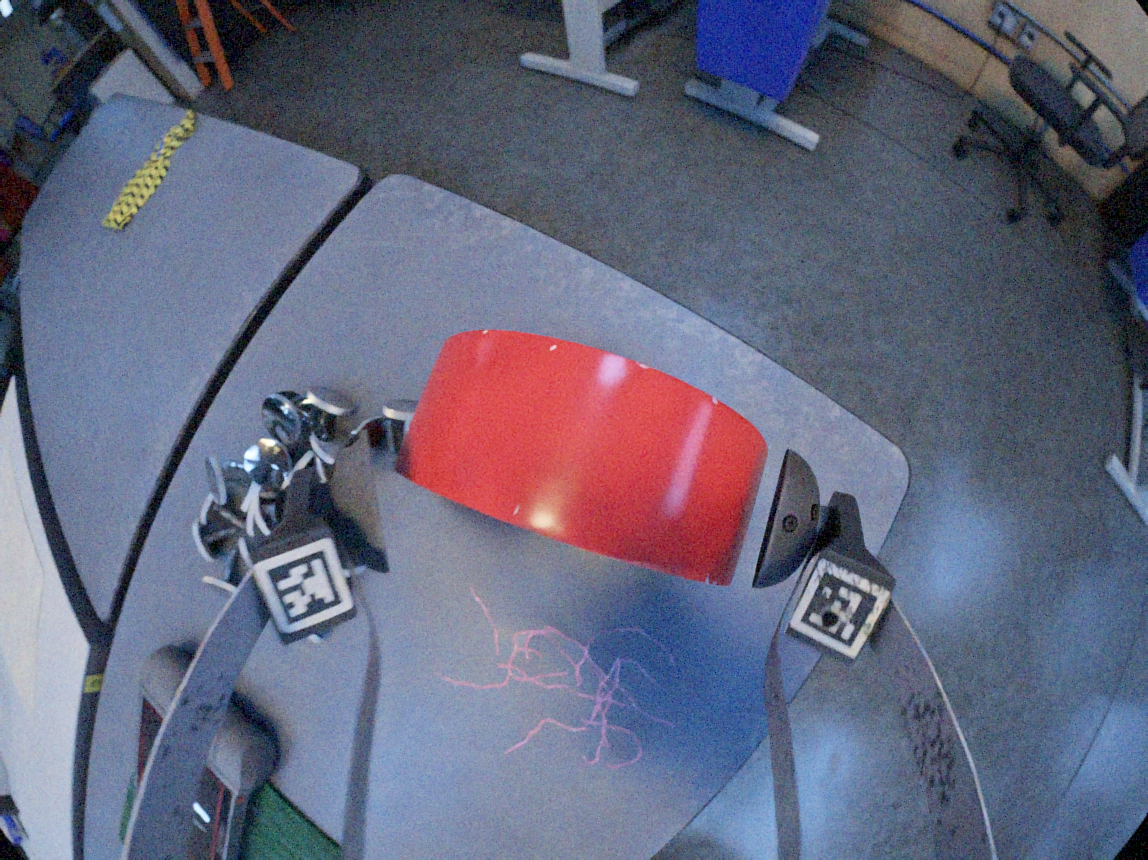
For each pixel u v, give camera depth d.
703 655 0.209
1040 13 0.585
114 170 0.444
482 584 0.230
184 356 0.296
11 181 0.862
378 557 0.104
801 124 1.182
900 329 0.983
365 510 0.100
